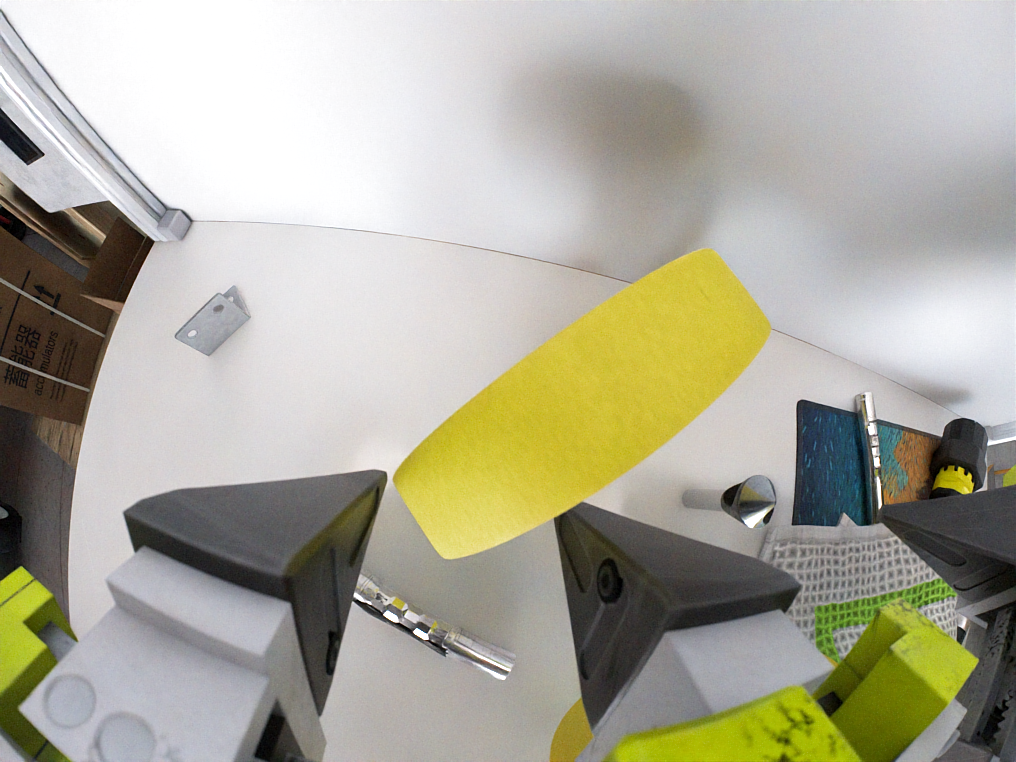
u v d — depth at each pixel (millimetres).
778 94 69
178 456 158
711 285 62
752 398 183
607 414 55
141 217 163
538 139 118
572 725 107
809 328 179
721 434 176
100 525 140
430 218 179
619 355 56
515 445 59
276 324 182
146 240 750
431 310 187
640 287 58
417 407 174
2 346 456
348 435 168
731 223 130
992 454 1132
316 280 189
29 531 769
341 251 195
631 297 58
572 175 132
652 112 94
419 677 138
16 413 921
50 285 641
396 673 138
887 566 134
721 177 110
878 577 135
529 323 187
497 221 172
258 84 96
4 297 439
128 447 156
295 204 178
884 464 173
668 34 66
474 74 95
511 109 107
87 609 119
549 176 136
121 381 167
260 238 196
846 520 159
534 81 94
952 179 51
